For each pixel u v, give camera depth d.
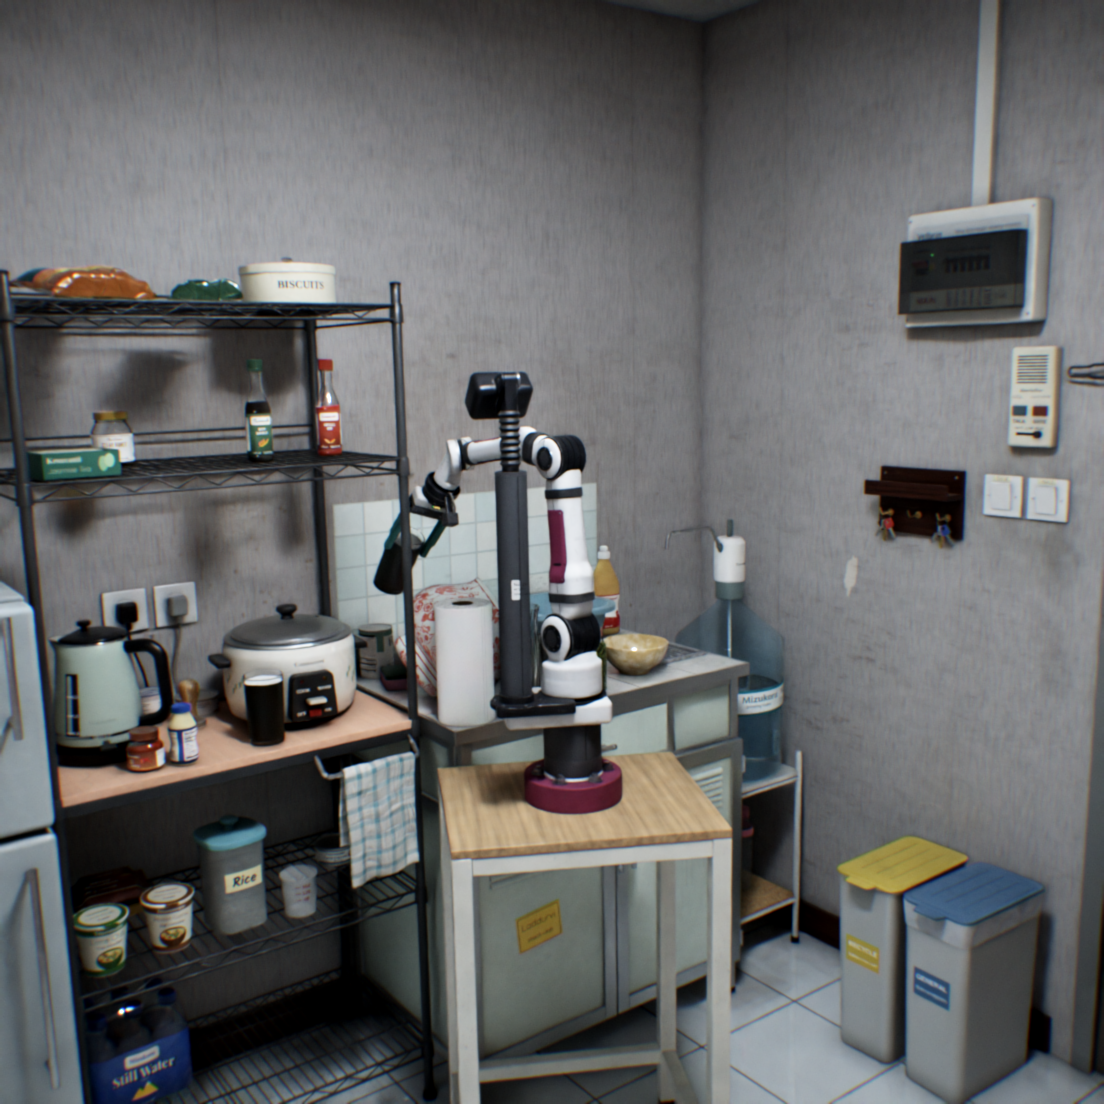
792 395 2.818
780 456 2.874
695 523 3.129
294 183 2.336
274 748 2.044
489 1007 2.265
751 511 2.979
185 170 2.204
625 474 2.958
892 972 2.377
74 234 2.102
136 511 2.235
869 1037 2.441
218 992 2.473
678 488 3.074
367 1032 2.581
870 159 2.551
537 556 2.825
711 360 3.032
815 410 2.765
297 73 2.309
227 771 1.984
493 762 2.186
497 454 1.976
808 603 2.857
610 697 2.330
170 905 1.989
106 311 2.039
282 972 2.559
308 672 2.130
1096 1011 2.349
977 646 2.478
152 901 2.006
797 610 2.890
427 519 2.625
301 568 2.457
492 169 2.605
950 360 2.447
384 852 2.130
